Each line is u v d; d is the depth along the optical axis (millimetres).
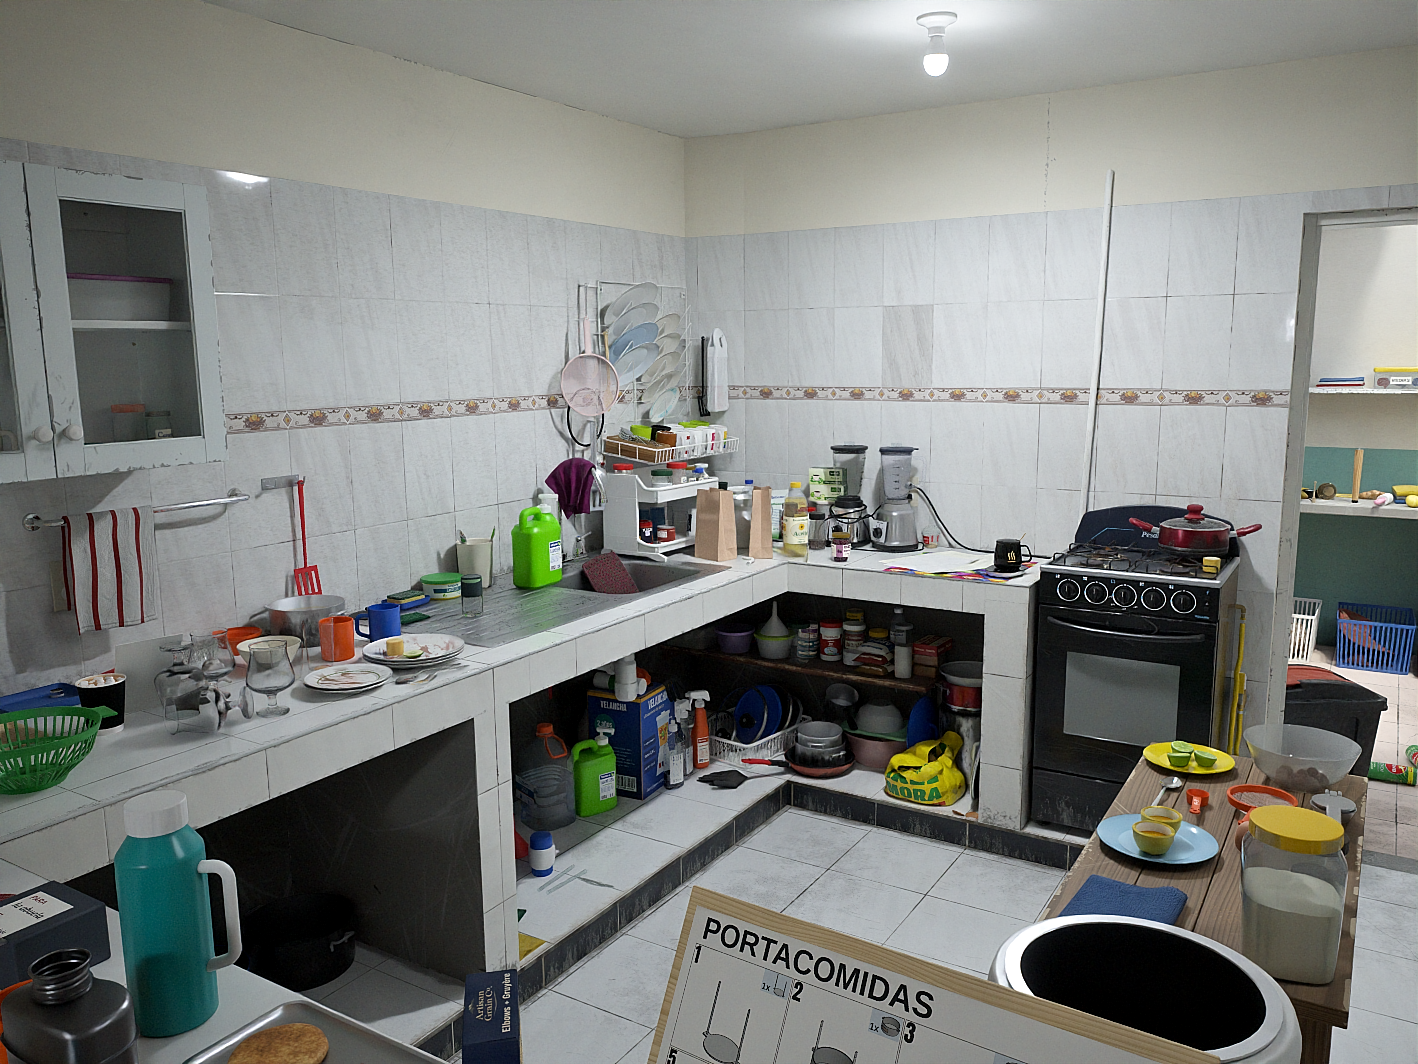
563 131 3804
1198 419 3606
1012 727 3543
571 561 3844
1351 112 3263
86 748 1926
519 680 2722
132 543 2523
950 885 3429
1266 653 3600
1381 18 2905
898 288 4085
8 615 2387
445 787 2684
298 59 2891
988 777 3612
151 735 2172
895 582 3687
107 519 2473
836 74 3430
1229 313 3513
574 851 3474
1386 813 3917
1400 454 5795
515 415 3710
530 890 3225
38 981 1012
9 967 1277
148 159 2571
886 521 4048
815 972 866
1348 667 5660
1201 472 3625
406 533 3338
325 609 2812
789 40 3047
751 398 4484
